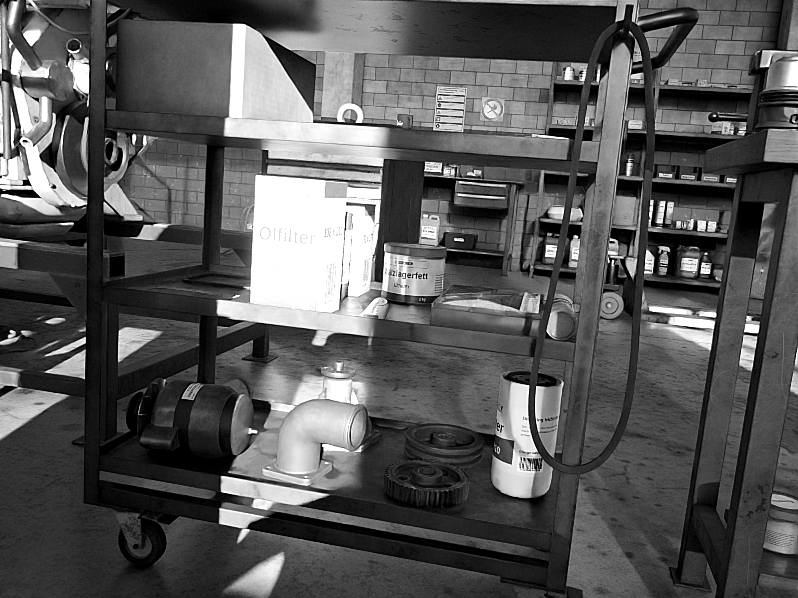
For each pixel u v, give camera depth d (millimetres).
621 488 1910
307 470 1303
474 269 7089
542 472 1282
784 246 1042
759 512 1100
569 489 1113
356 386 2666
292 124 1132
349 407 1268
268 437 1498
